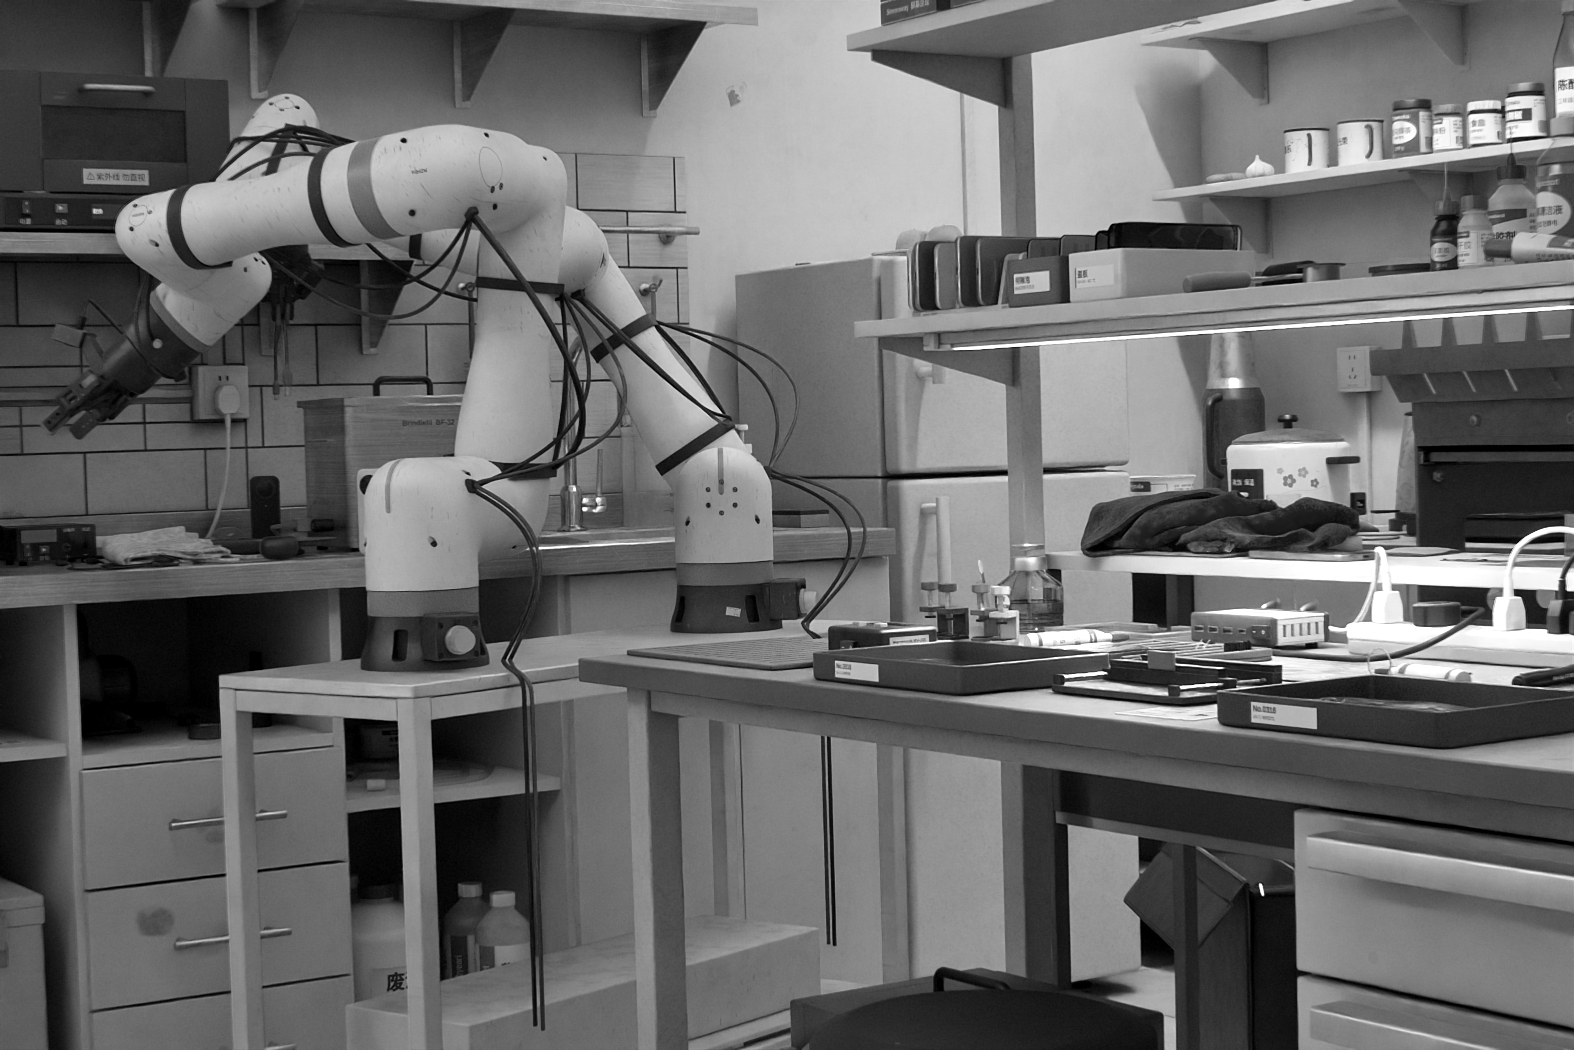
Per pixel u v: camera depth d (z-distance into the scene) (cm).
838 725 243.4
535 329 330.3
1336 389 513.2
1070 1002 231.1
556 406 459.6
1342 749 183.2
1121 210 530.9
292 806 369.6
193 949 361.7
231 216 324.0
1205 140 541.4
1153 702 215.2
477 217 312.5
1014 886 301.2
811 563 417.5
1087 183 526.0
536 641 353.8
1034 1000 232.4
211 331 342.6
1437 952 182.2
